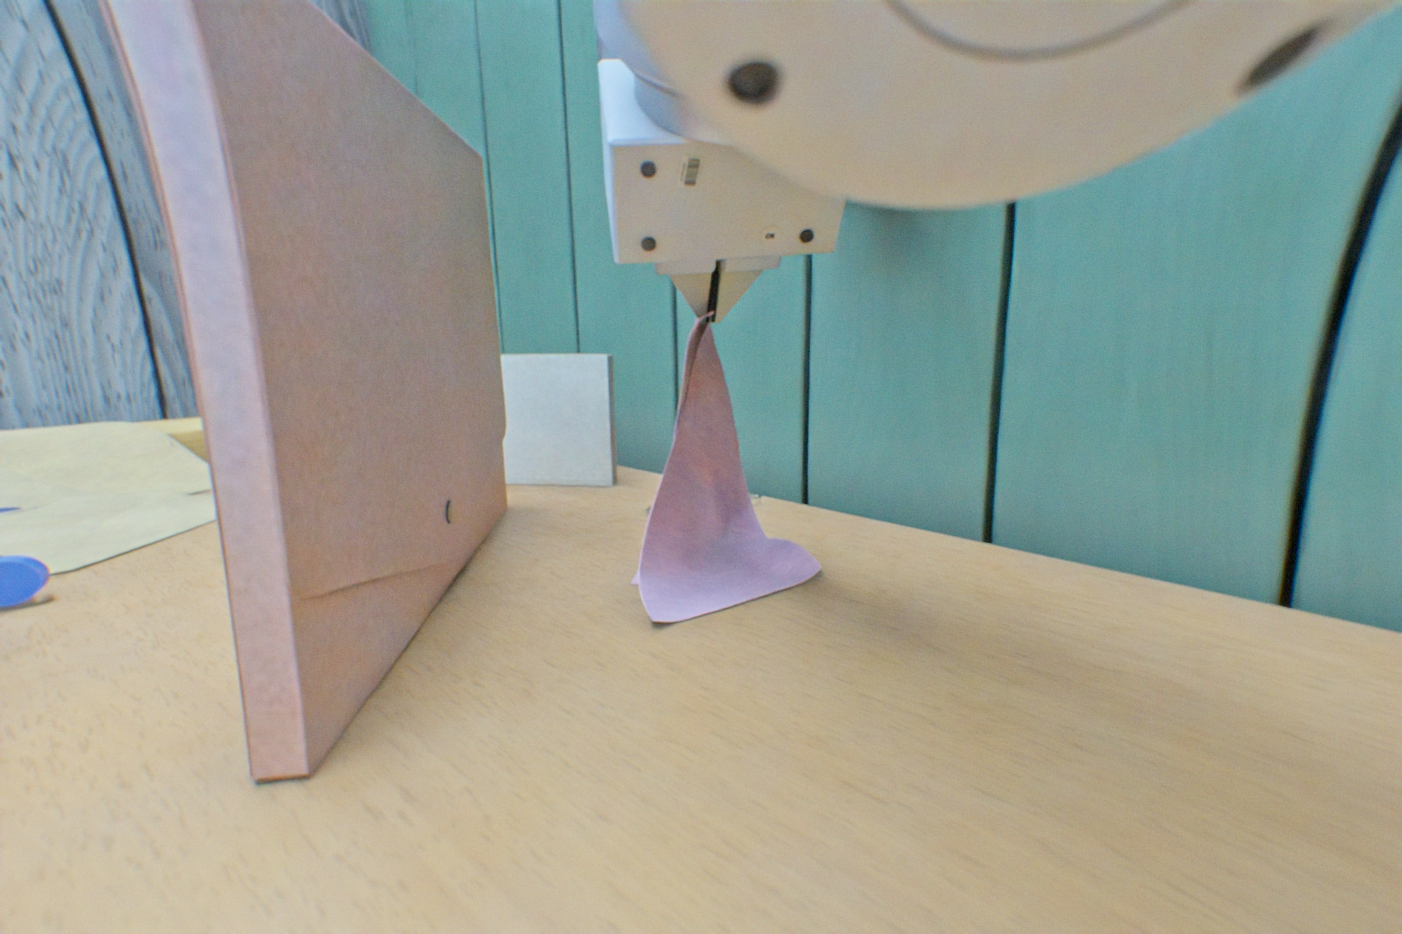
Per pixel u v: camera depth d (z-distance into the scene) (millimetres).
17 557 389
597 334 703
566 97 681
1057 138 90
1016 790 226
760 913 182
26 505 575
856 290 501
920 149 89
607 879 194
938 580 392
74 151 756
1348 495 349
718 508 412
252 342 210
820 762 240
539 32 693
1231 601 363
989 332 443
